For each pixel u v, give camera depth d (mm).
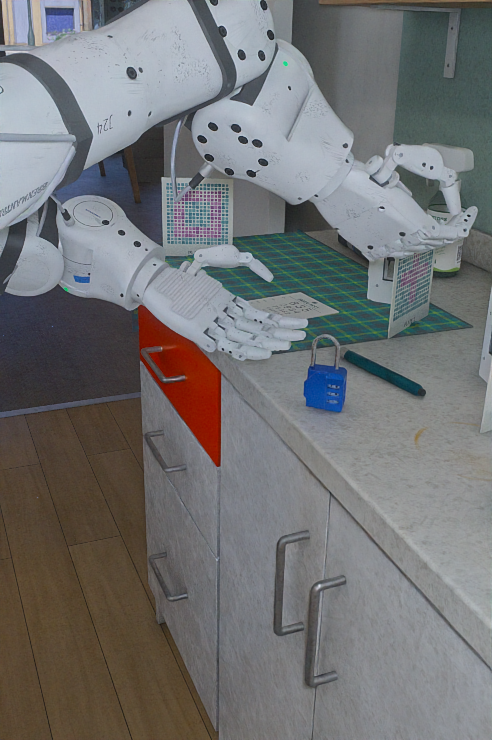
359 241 726
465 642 617
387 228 697
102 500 2240
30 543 2048
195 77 550
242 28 575
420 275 1076
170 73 536
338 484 744
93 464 2419
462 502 692
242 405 1018
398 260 1008
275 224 1742
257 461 994
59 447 2510
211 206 1354
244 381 942
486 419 805
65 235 851
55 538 2070
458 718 639
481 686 604
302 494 877
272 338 838
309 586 892
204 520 1250
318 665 898
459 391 903
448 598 595
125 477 2355
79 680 1624
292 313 1125
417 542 638
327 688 883
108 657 1686
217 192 1344
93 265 866
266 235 1531
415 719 706
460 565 611
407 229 691
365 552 755
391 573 713
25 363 3112
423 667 681
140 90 517
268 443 951
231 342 841
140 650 1707
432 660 666
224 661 1252
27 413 2715
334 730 880
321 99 651
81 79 483
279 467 929
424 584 624
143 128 539
